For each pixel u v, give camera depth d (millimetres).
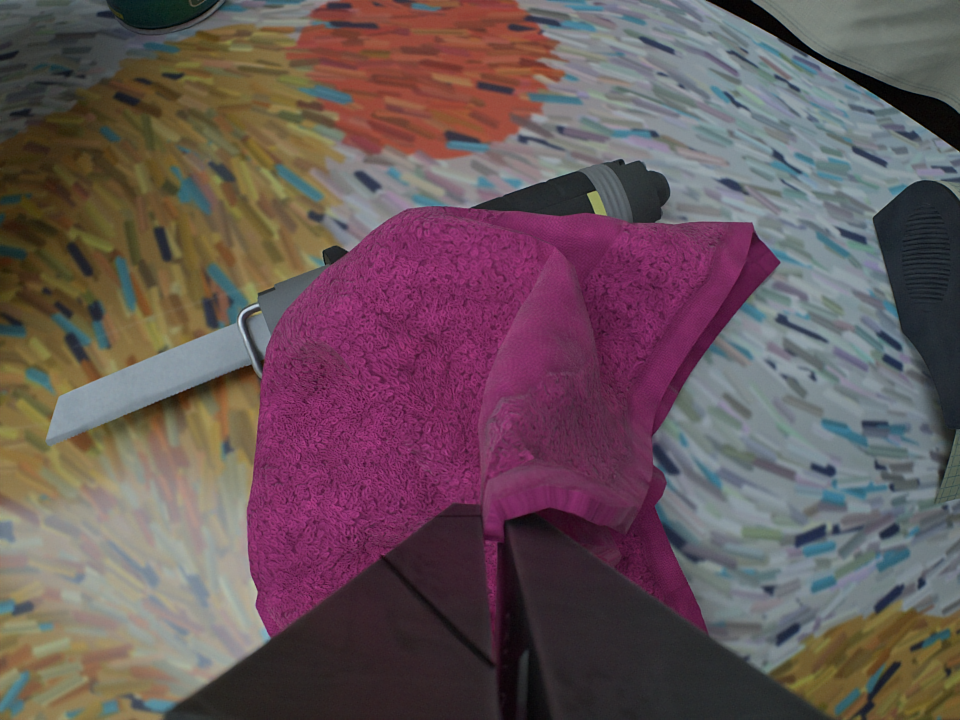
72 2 282
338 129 272
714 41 312
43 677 197
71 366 231
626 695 56
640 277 229
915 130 316
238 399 235
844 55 316
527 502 120
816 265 279
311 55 282
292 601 194
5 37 272
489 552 214
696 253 231
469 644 66
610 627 73
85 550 213
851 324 273
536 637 69
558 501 120
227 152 264
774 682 58
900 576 242
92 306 239
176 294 244
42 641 201
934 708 226
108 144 260
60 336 234
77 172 254
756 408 256
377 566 90
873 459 255
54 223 247
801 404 259
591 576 92
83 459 222
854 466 254
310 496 202
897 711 224
